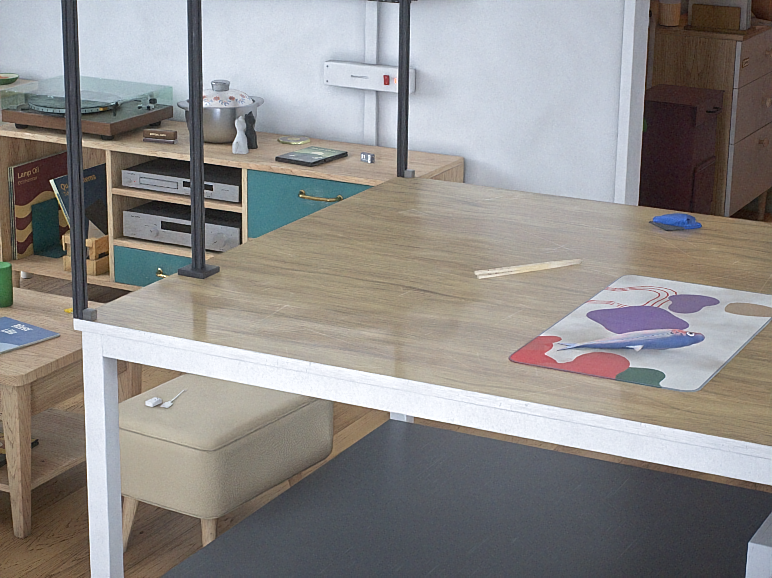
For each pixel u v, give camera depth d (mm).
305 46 5699
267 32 5751
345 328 3166
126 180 5652
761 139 6945
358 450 4229
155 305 3280
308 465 4267
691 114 6164
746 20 6549
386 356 3024
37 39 6183
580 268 3555
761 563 3041
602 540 3767
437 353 3042
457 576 3593
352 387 2979
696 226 3868
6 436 4212
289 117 5793
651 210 4014
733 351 3068
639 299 3351
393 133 5631
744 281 3484
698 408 2805
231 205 5472
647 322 3217
